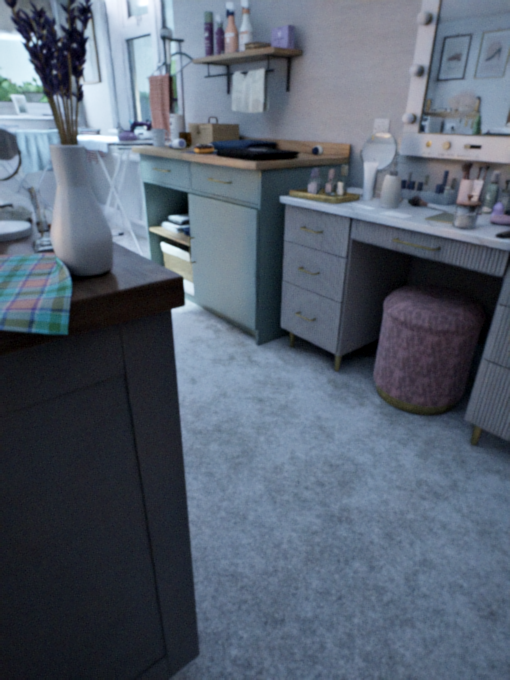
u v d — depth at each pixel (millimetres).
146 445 596
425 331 1595
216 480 1441
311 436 1647
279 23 2335
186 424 1700
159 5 3417
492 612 1066
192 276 2785
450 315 1575
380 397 1884
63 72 426
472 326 1583
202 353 2212
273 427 1691
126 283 496
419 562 1184
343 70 2119
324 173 2145
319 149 2180
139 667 779
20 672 604
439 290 1773
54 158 460
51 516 543
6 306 424
